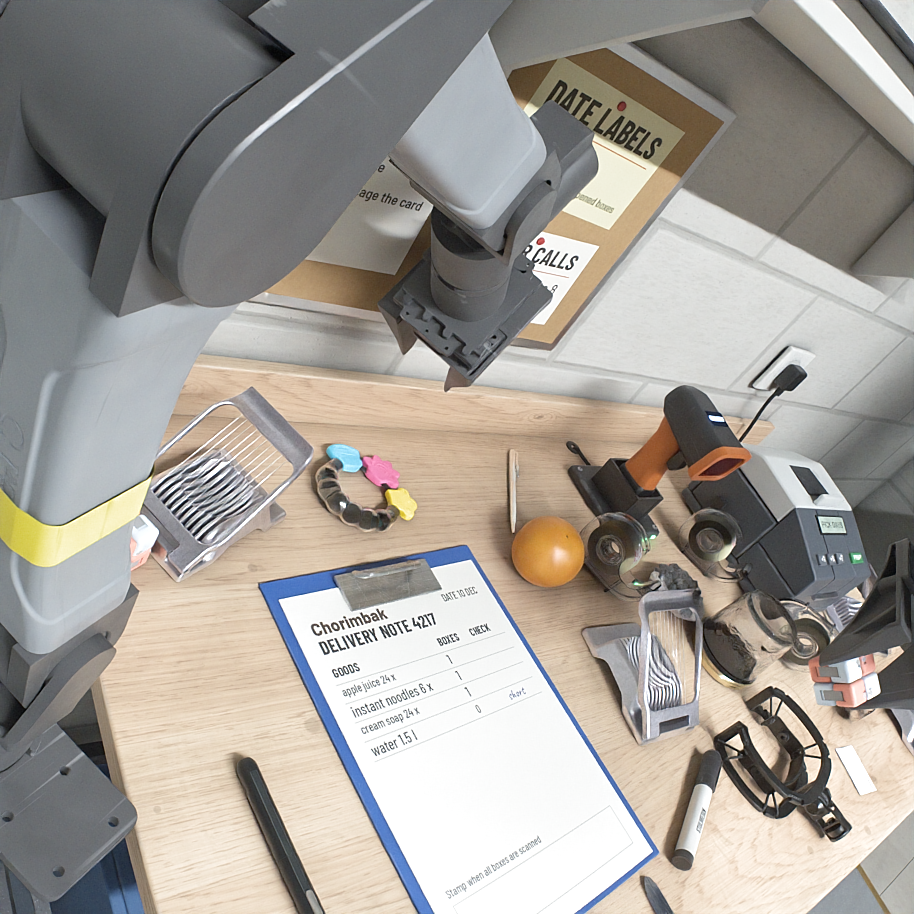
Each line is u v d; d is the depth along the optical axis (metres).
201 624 0.526
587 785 0.600
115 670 0.468
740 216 0.806
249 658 0.528
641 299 0.849
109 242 0.174
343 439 0.748
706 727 0.736
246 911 0.409
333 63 0.161
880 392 1.443
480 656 0.639
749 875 0.626
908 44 0.347
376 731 0.535
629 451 1.057
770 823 0.686
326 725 0.520
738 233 0.829
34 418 0.226
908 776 0.868
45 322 0.204
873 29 0.351
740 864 0.630
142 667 0.480
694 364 1.021
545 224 0.442
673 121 0.630
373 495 0.716
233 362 0.644
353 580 0.618
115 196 0.167
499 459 0.870
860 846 0.729
